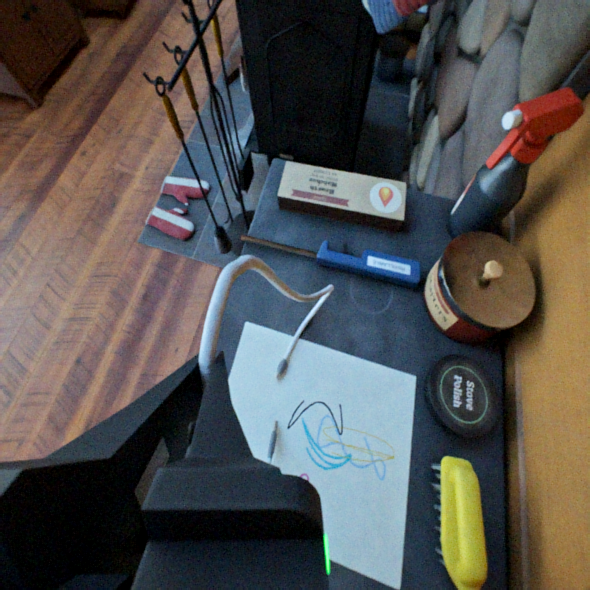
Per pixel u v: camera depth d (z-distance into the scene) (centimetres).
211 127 165.3
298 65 95.8
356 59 89.4
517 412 38.0
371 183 51.1
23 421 111.7
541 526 31.1
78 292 131.1
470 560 29.6
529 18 47.3
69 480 5.7
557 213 38.1
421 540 35.0
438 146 86.8
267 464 5.2
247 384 42.6
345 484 37.4
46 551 5.2
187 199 147.1
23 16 161.2
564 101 31.1
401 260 46.4
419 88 143.5
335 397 41.4
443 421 37.2
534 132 32.7
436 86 102.0
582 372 29.9
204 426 7.7
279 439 39.7
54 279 134.1
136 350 120.0
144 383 115.0
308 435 39.7
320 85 98.8
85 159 161.2
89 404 113.0
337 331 44.9
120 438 7.3
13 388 116.5
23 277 135.2
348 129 109.2
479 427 36.7
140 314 125.8
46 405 113.5
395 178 146.1
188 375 10.4
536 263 40.2
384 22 39.6
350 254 49.7
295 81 100.4
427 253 49.2
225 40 196.0
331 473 38.0
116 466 7.0
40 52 172.7
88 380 116.4
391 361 42.9
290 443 39.5
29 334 124.7
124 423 7.9
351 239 50.8
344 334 44.7
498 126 48.2
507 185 38.9
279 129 118.4
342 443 39.2
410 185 121.6
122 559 7.3
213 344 11.3
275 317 46.2
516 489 35.5
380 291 47.0
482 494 36.4
